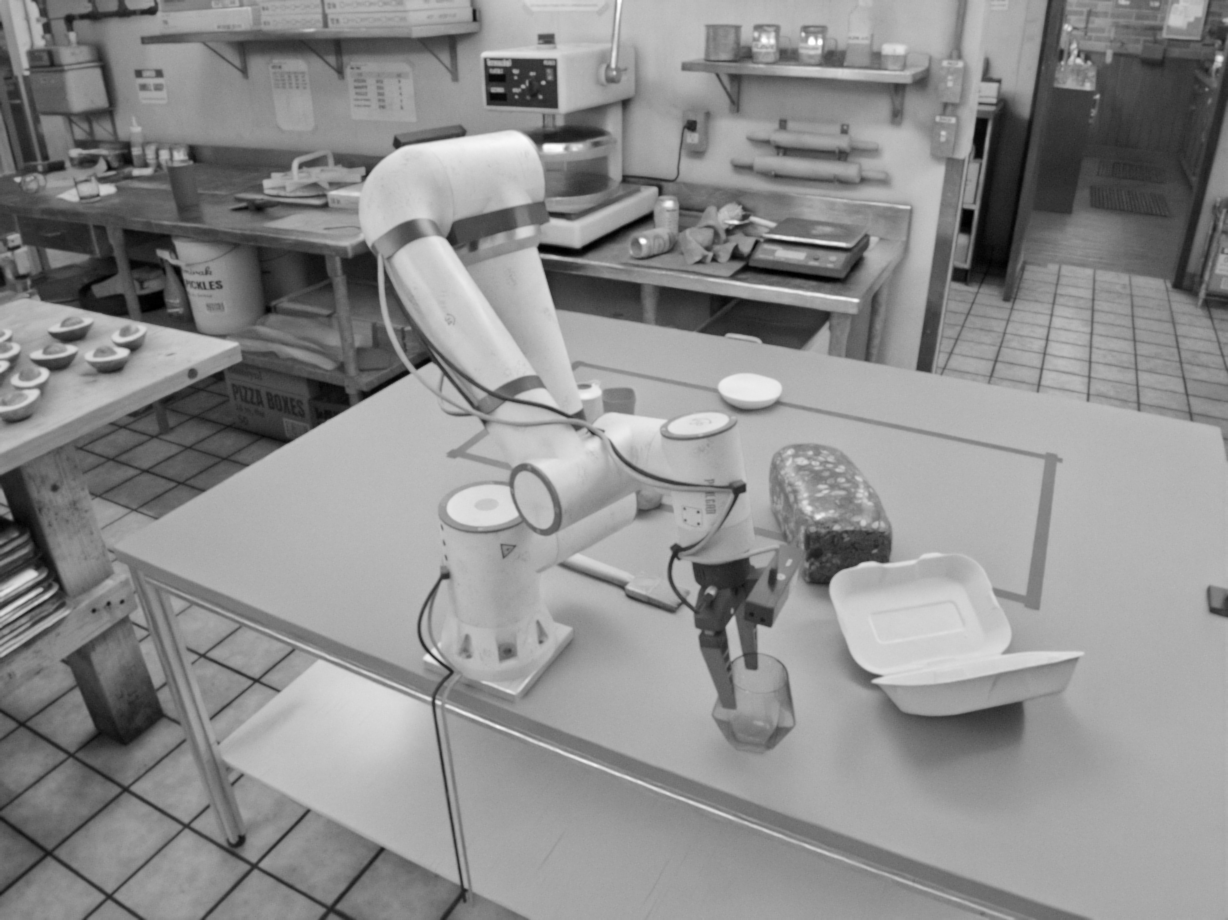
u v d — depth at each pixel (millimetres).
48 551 1723
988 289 4885
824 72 2197
